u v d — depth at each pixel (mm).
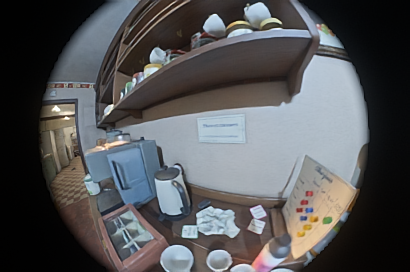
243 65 233
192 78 316
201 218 334
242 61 213
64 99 710
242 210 372
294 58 150
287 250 70
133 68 516
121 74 505
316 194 141
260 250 167
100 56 729
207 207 422
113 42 523
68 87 738
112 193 428
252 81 323
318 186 144
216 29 217
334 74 149
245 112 369
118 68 450
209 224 297
